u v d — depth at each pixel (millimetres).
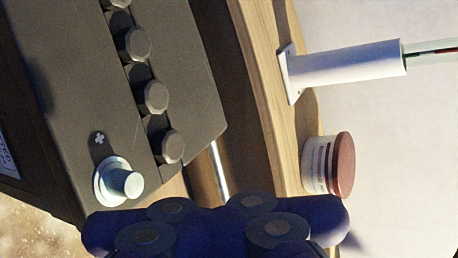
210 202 537
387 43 318
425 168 389
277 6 443
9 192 339
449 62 343
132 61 262
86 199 229
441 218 382
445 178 371
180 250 104
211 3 443
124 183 221
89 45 250
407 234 423
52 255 417
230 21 429
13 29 223
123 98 259
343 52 362
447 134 360
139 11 281
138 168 256
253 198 117
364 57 336
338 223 95
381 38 405
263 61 397
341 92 474
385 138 428
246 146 458
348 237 503
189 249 104
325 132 509
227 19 432
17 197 326
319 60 386
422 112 380
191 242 106
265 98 395
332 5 454
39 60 228
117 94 256
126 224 126
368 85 436
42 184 269
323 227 97
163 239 107
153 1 291
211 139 306
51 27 236
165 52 289
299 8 499
